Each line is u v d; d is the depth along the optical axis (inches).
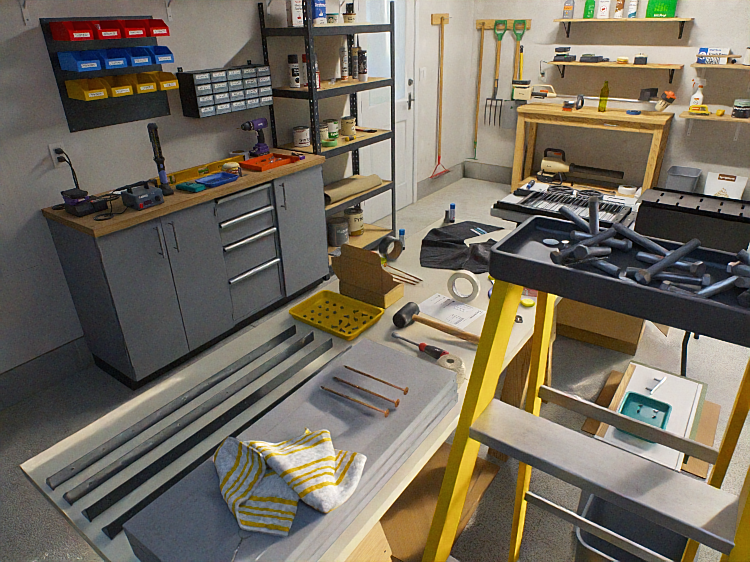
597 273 26.23
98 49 96.83
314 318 69.47
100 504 42.16
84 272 96.07
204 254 106.96
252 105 123.30
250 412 53.29
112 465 45.62
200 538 36.34
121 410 53.93
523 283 26.67
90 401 101.98
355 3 149.88
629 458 27.04
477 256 84.84
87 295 99.59
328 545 39.15
